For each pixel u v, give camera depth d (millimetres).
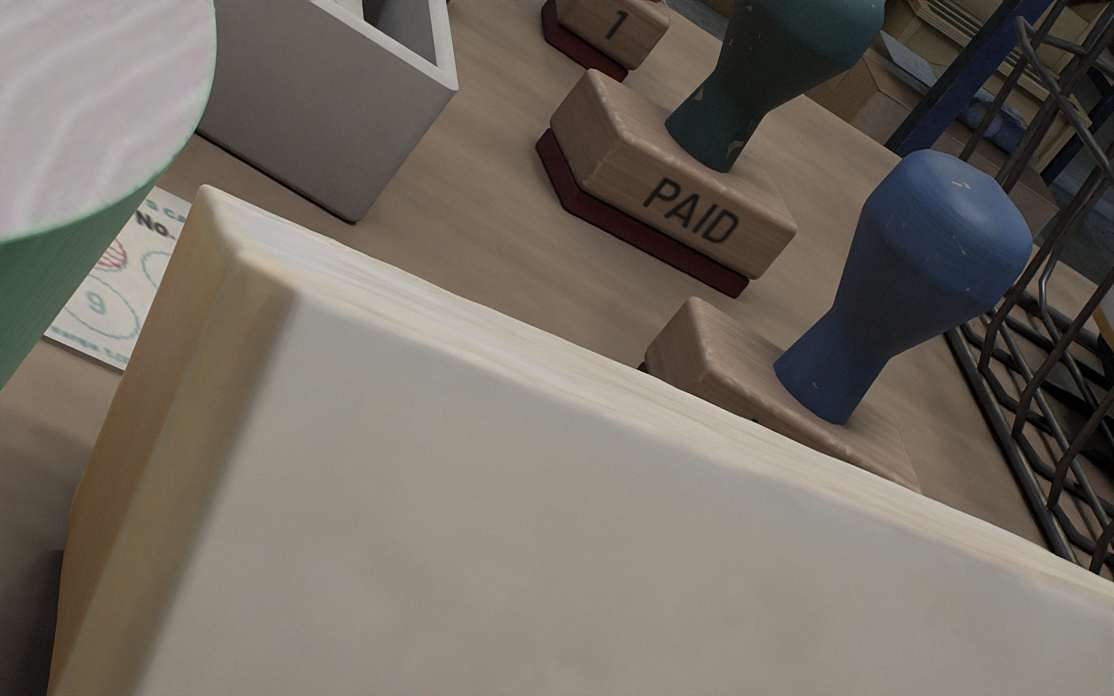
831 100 3264
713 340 436
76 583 248
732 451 228
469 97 518
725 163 512
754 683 221
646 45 579
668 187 504
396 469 214
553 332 452
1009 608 225
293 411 212
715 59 659
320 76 417
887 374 551
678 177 503
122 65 114
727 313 517
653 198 504
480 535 216
